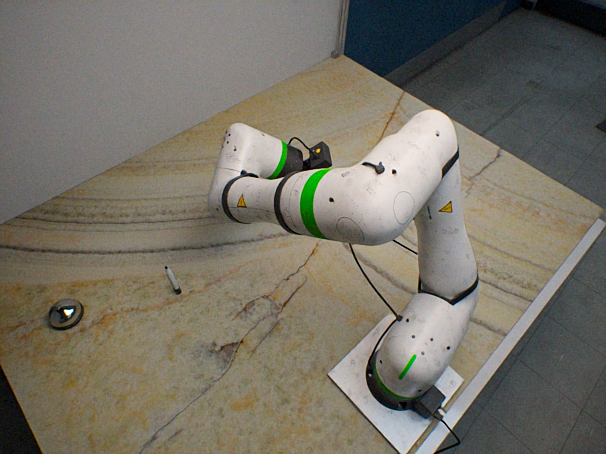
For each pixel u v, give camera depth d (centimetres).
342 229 59.8
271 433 92.8
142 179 138.6
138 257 119.9
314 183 64.3
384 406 95.9
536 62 326.7
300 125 158.4
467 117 281.1
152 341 104.8
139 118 136.9
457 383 99.7
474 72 315.1
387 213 55.7
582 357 180.7
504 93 299.6
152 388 97.8
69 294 112.0
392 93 173.0
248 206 80.5
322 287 115.9
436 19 278.7
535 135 271.9
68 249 120.7
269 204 73.8
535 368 177.0
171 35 126.5
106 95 123.7
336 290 115.4
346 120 161.2
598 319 192.1
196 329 107.1
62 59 108.7
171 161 144.2
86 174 135.8
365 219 56.1
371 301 113.7
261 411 95.5
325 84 175.4
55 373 99.2
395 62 273.1
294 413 95.5
